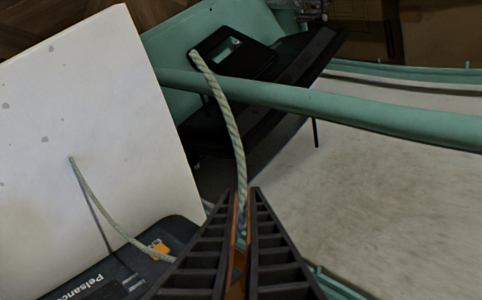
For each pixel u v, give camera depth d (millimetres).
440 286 430
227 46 1089
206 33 1055
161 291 73
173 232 320
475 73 670
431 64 788
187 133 921
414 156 643
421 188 570
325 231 654
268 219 105
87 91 312
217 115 853
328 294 460
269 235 88
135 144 334
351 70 1034
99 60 312
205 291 69
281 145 1033
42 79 298
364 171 716
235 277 239
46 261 321
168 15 1159
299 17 1011
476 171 548
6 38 1005
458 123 217
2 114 291
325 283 474
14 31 1009
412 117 247
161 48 1009
